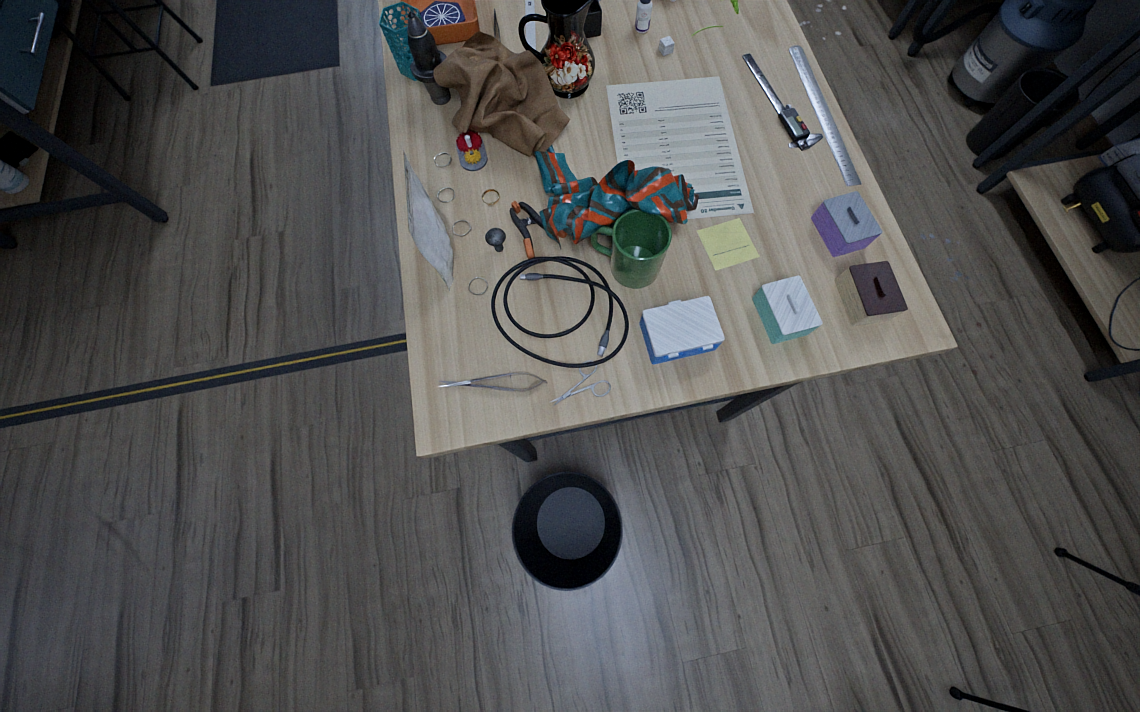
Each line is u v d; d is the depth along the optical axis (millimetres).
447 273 678
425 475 1490
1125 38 1326
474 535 1430
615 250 634
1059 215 1610
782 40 867
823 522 1429
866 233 682
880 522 1427
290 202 1837
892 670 1301
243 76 2051
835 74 2015
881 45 2066
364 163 1894
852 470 1478
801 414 1538
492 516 1447
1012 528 1416
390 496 1471
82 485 1495
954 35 2080
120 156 1922
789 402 1551
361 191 1850
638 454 1503
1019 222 1764
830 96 822
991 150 1762
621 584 1381
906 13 1964
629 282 685
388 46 875
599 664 1316
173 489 1487
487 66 704
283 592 1386
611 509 1237
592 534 1423
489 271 718
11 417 1562
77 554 1428
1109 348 1597
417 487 1479
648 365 666
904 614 1346
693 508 1447
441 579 1392
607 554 1204
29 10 1395
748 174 770
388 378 1597
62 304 1705
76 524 1456
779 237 731
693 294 701
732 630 1338
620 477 1480
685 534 1423
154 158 1917
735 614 1351
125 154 1925
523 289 707
